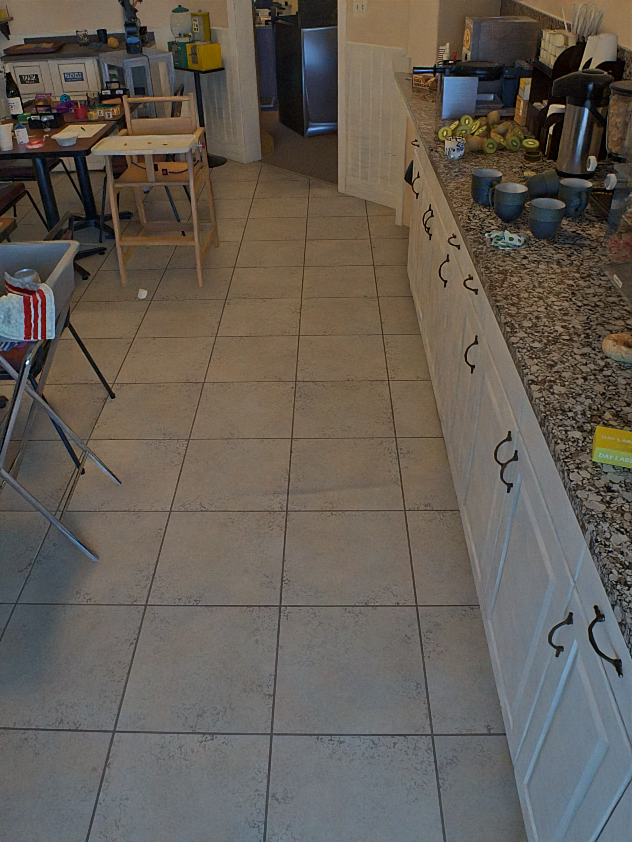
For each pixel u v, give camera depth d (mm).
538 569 1308
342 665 1850
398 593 2042
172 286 3773
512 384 1491
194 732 1706
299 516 2314
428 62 3748
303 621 1970
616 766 931
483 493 1792
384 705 1751
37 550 2216
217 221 4557
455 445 2200
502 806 1537
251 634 1938
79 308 3594
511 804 1540
